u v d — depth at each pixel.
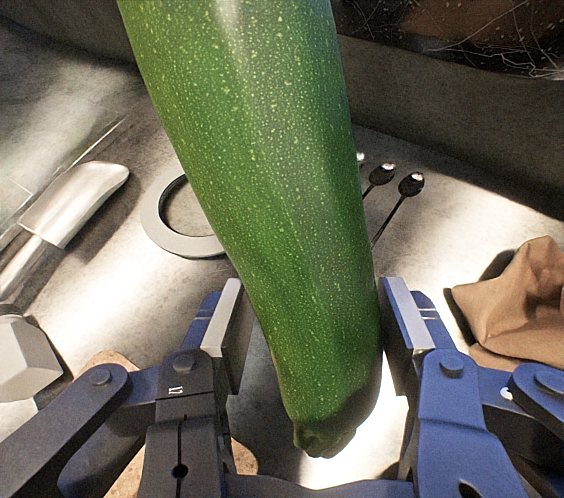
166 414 0.065
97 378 0.073
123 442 0.077
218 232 0.090
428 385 0.067
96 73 0.522
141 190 0.389
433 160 0.358
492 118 0.286
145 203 0.367
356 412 0.101
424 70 0.282
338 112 0.080
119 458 0.073
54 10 0.511
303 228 0.081
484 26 0.177
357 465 0.239
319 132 0.076
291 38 0.067
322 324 0.090
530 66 0.182
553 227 0.305
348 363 0.094
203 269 0.333
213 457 0.052
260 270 0.088
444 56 0.200
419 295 0.105
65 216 0.377
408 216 0.331
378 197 0.345
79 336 0.316
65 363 0.305
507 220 0.316
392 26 0.200
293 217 0.079
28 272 0.358
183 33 0.064
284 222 0.080
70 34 0.543
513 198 0.325
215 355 0.086
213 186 0.081
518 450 0.069
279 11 0.064
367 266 0.094
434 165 0.355
